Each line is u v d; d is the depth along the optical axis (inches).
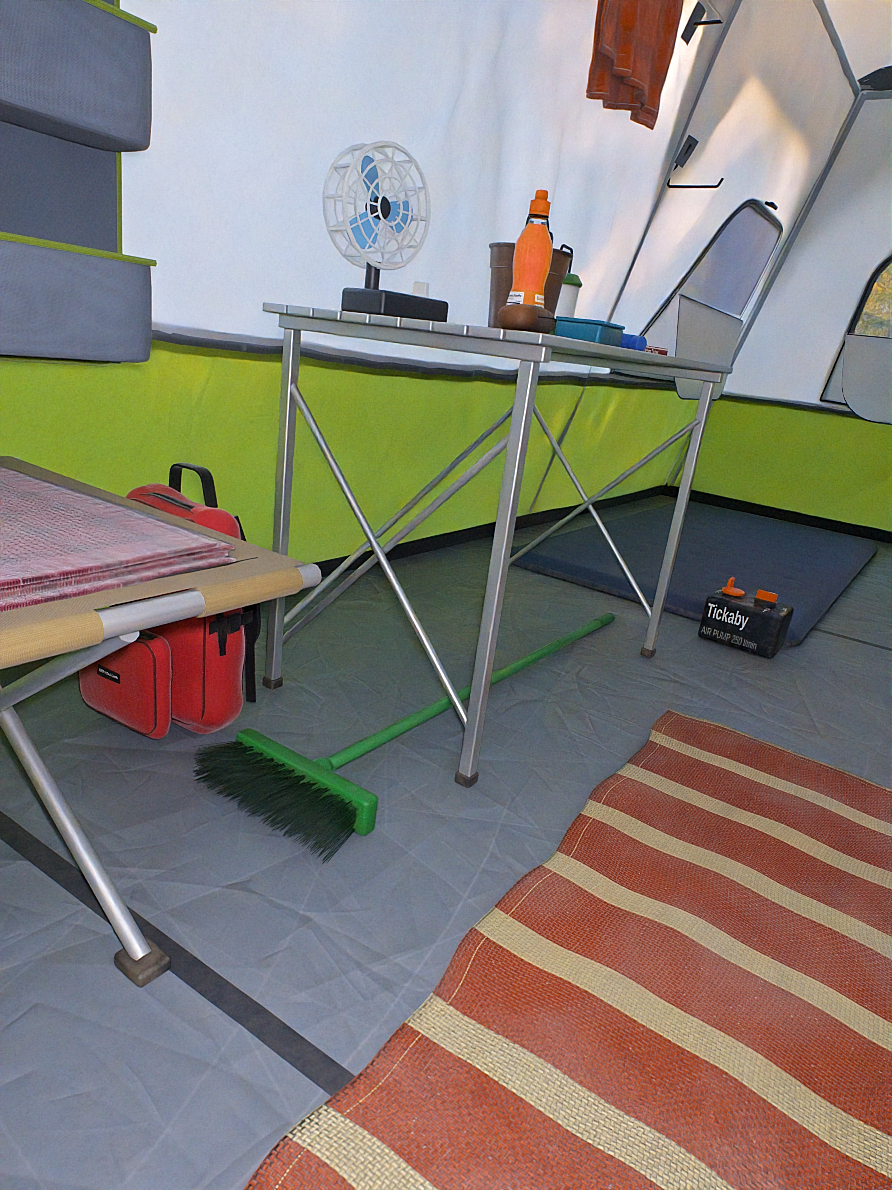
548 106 62.25
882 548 142.69
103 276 32.56
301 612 73.65
